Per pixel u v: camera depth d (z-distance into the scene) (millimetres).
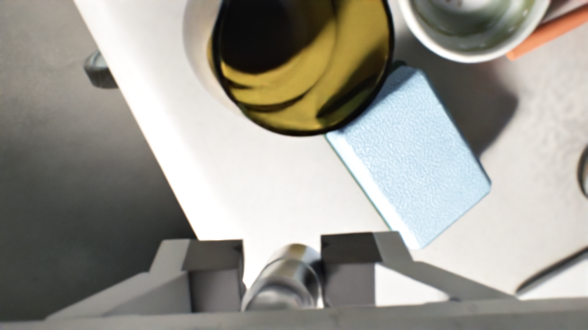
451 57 379
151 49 349
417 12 376
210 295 117
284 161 387
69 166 1225
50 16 1156
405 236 394
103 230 1272
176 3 348
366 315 80
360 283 117
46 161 1210
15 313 1257
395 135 372
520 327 75
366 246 123
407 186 382
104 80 453
